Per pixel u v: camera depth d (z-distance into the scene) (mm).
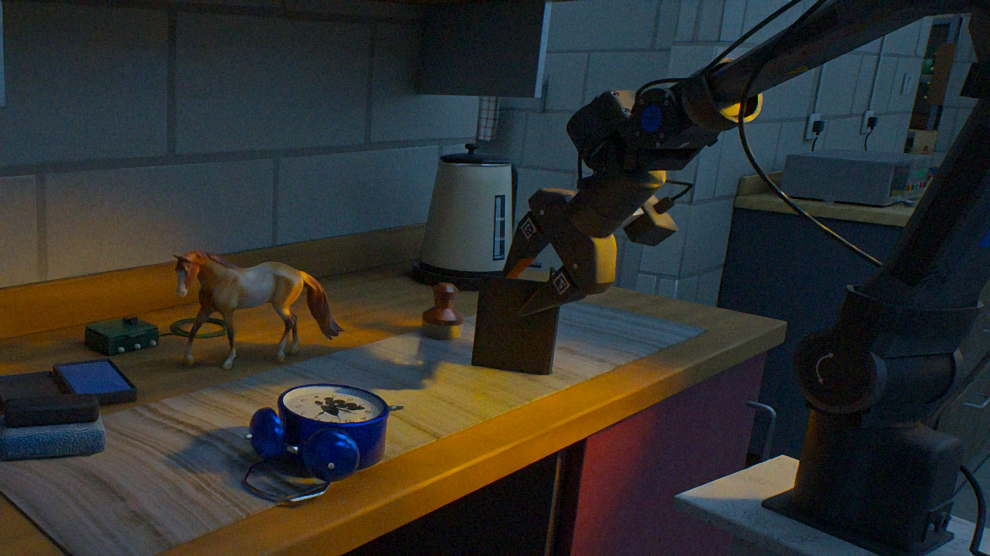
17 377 984
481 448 822
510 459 836
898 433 598
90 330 1104
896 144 3570
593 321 1244
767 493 686
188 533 658
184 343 1132
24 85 1103
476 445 828
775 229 2554
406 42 1544
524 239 968
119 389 926
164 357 1075
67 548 636
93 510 691
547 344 1006
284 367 1035
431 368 1037
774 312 2587
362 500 718
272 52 1352
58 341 1135
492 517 1058
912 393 599
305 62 1400
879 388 584
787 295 2553
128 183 1236
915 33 3410
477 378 1004
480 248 1416
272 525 677
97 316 1224
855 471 614
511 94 1433
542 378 1006
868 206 2434
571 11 3162
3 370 1022
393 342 1136
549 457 983
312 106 1431
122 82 1194
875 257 2370
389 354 1087
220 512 691
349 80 1473
